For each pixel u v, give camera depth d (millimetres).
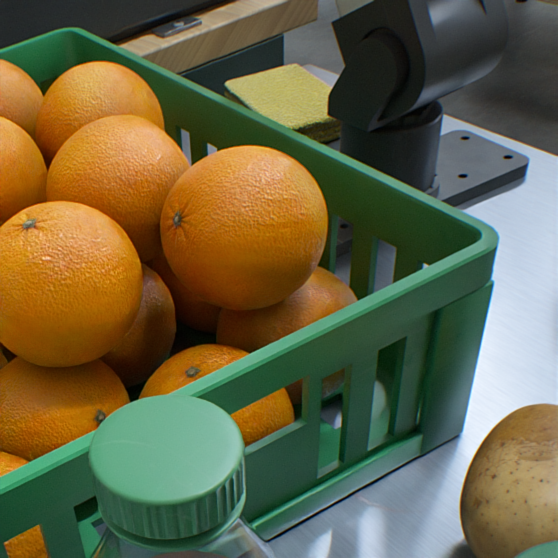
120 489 206
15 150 455
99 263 364
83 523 427
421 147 546
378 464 414
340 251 563
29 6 683
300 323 416
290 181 372
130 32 749
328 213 455
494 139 644
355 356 362
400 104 508
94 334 373
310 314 416
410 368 387
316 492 402
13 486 303
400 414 405
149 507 203
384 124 544
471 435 435
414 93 495
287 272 379
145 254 438
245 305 397
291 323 416
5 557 328
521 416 364
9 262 365
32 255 361
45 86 654
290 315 417
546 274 519
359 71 513
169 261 402
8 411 401
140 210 415
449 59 486
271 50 783
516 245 544
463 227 375
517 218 565
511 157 604
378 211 420
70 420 394
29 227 370
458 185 587
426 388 399
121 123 422
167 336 461
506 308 502
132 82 478
